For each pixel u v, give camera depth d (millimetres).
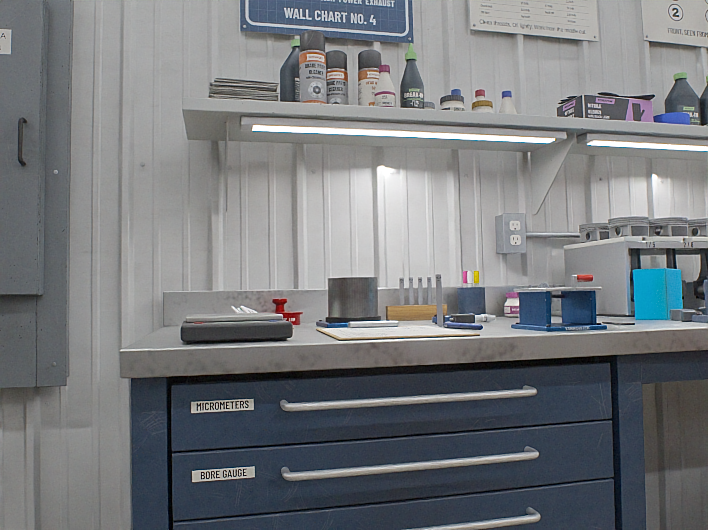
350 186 1727
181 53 1645
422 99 1554
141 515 866
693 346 1043
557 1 1891
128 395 1546
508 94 1733
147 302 1588
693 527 1914
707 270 1818
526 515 958
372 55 1608
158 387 882
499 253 1791
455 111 1501
